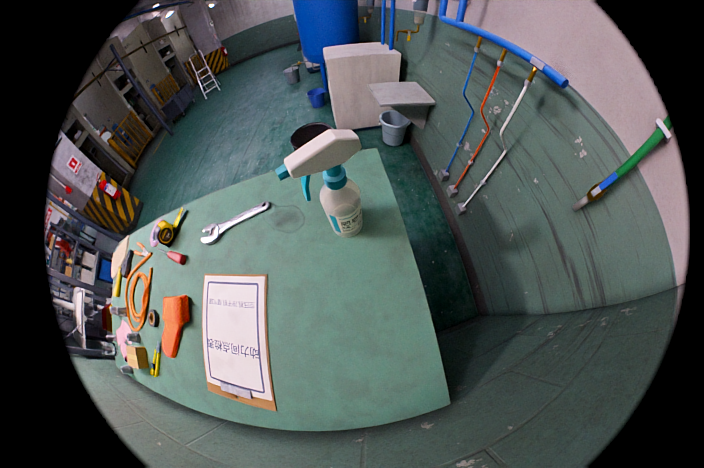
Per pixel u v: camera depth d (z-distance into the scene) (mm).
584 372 123
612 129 149
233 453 128
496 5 251
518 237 676
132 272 360
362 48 1110
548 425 85
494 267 885
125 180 1813
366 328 345
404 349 325
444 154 1166
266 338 329
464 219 1125
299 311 358
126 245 405
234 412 242
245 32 3098
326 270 393
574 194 356
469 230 1090
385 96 1048
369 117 1618
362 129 1763
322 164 223
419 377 299
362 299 368
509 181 666
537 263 572
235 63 4012
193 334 316
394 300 366
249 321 341
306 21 1181
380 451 184
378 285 379
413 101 1024
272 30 3449
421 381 295
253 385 280
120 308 263
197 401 233
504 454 85
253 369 296
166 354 263
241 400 259
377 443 210
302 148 207
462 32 509
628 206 158
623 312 138
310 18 1142
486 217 895
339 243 416
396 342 332
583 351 174
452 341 773
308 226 433
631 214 150
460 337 786
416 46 928
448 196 1268
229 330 329
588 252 321
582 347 188
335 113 1495
